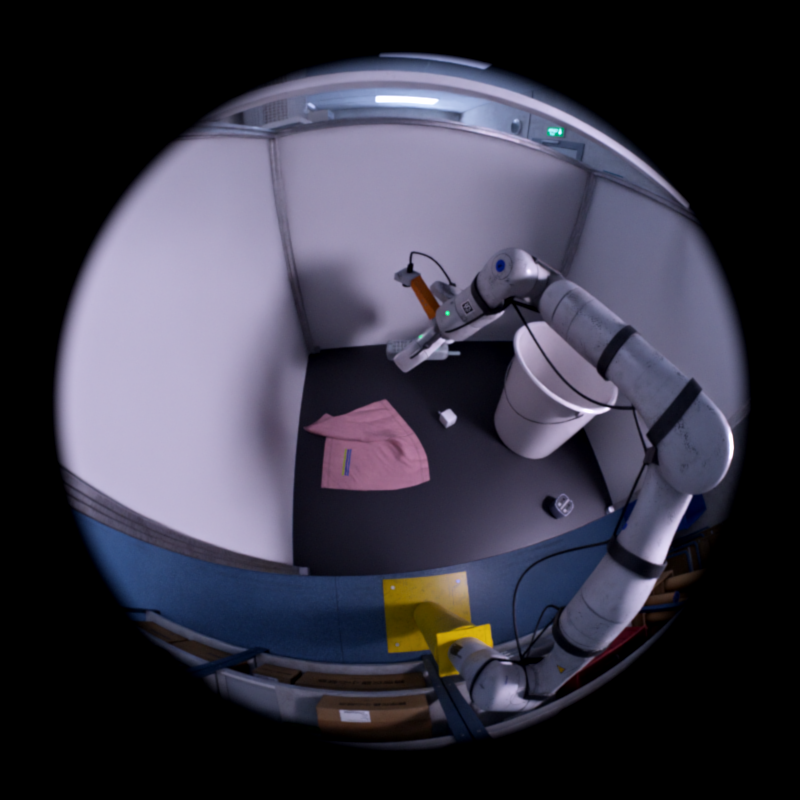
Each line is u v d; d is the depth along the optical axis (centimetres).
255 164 29.9
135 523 11.1
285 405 59.8
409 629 99.9
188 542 17.0
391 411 72.7
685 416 13.1
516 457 65.2
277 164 36.7
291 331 66.5
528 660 23.5
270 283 49.5
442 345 57.0
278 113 34.8
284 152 35.7
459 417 72.5
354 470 62.2
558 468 63.0
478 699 19.0
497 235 60.3
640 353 17.7
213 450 28.0
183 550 15.8
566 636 16.9
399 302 76.8
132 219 9.7
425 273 69.6
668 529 15.4
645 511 18.6
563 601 103.1
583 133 15.5
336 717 35.2
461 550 51.3
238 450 35.0
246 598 101.5
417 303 77.7
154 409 17.4
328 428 67.1
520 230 58.7
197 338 25.2
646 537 16.7
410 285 45.4
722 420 9.9
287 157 37.0
